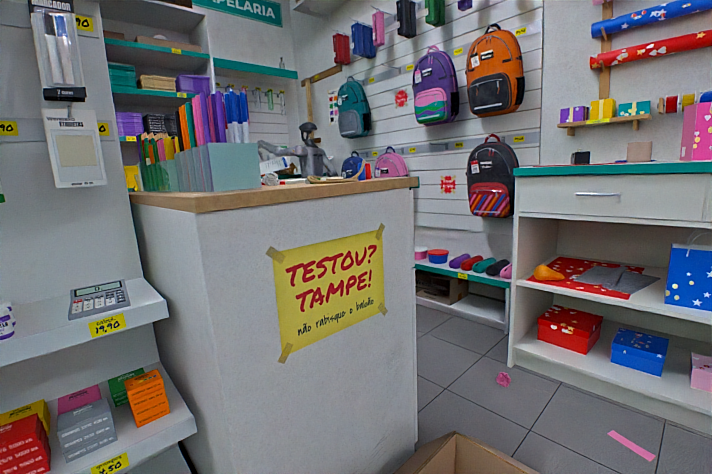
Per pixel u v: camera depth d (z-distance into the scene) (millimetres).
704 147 1099
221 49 2764
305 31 3029
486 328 1852
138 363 878
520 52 1584
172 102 2405
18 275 697
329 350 715
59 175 617
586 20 1496
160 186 801
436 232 2342
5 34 640
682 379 1142
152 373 700
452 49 1989
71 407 677
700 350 1302
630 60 1363
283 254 612
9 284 688
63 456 587
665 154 1376
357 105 2412
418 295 2255
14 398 707
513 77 1609
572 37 1550
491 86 1649
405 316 890
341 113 2515
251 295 577
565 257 1683
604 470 938
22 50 661
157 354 909
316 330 684
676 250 1037
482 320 1906
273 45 3077
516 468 722
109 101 777
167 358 939
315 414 707
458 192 2136
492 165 1727
